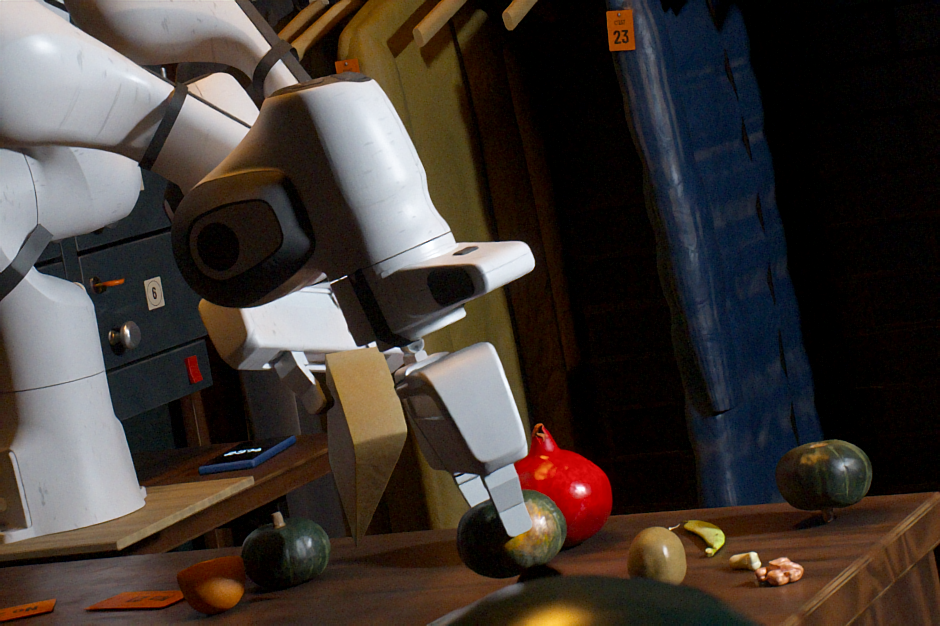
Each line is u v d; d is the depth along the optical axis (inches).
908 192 144.04
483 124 144.51
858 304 145.80
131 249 125.08
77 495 101.24
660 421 151.79
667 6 131.53
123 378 122.71
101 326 121.86
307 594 82.49
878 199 144.85
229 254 67.84
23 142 72.19
